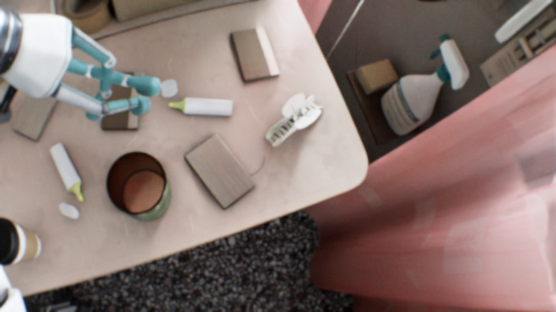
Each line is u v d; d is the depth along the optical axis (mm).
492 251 414
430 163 606
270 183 558
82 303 1071
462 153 527
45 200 477
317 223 1282
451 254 506
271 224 1293
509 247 382
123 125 526
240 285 1210
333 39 1085
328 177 580
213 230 522
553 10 380
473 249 456
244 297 1201
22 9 552
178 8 614
